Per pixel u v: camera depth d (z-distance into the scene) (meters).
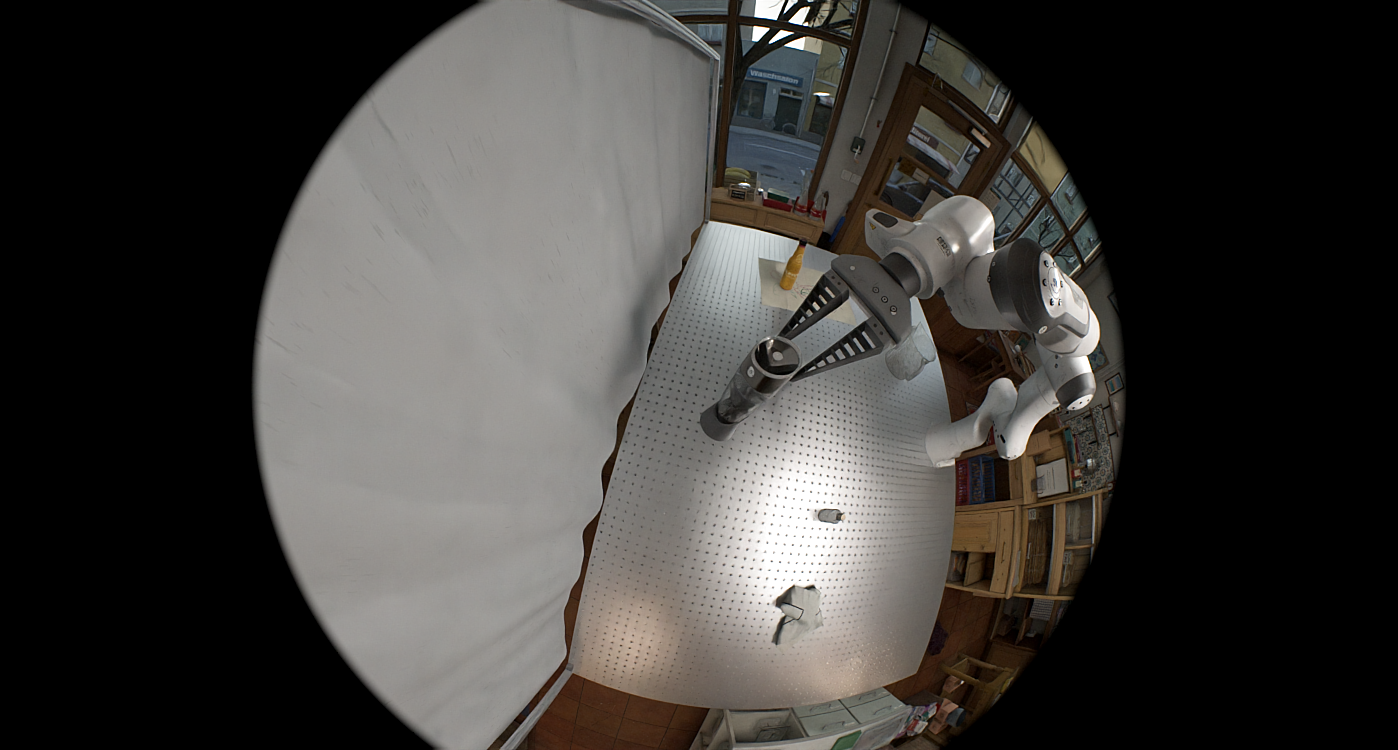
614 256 0.371
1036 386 0.175
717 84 0.421
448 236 0.104
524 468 0.275
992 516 0.664
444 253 0.106
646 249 0.526
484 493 0.188
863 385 0.704
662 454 0.620
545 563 0.335
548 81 0.083
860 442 0.627
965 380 1.712
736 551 0.520
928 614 0.344
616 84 0.164
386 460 0.080
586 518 0.493
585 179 0.218
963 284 0.152
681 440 0.636
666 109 0.320
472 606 0.142
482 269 0.153
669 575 0.494
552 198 0.187
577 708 0.624
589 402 0.456
